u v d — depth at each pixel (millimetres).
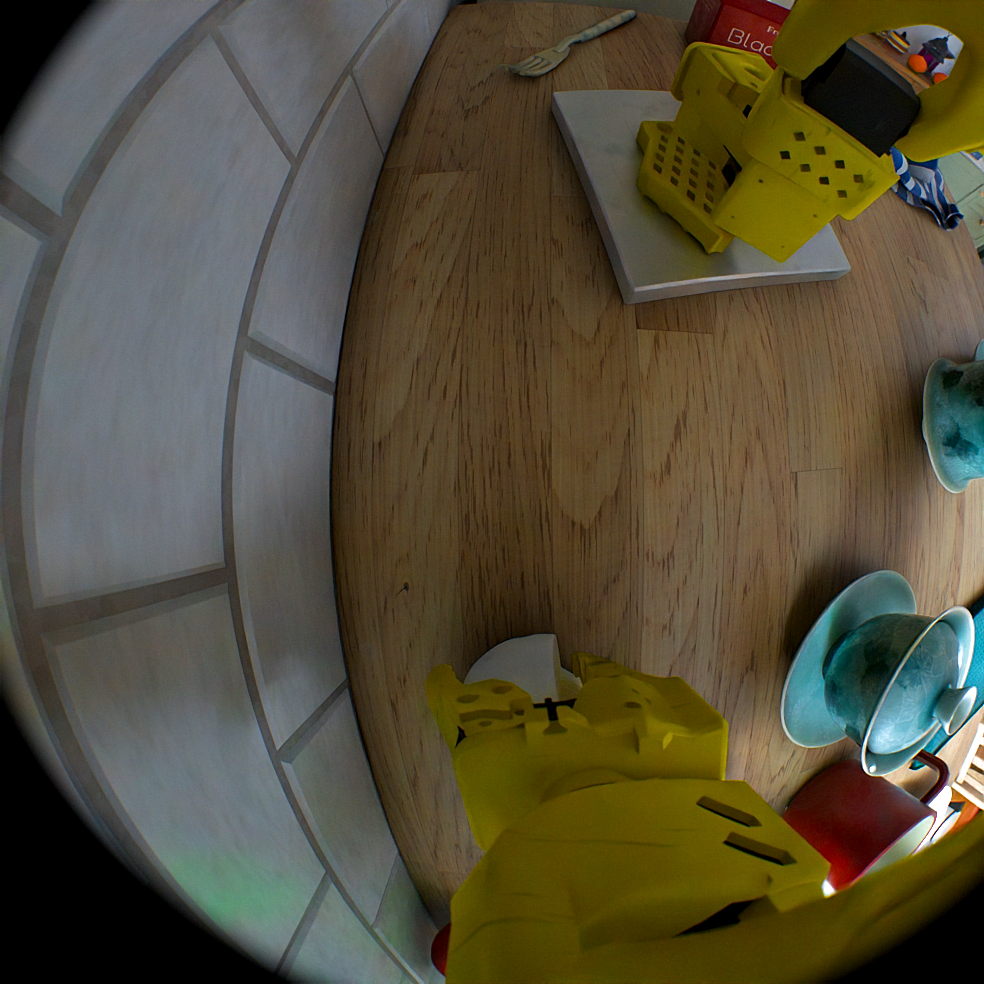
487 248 190
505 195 197
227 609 78
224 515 87
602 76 223
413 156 198
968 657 100
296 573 122
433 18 198
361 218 176
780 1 221
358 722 150
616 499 176
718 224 149
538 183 200
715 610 171
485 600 164
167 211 52
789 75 83
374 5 111
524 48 225
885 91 57
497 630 162
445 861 128
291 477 127
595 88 220
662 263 177
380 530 165
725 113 136
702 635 169
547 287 189
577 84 219
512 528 171
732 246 183
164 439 62
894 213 234
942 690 86
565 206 198
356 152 152
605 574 171
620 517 175
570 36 214
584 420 181
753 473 184
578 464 177
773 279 192
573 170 203
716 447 184
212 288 77
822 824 111
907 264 224
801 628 173
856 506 186
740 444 185
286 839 53
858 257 216
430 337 181
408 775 142
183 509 68
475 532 169
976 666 166
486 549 168
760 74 126
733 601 173
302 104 95
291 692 98
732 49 127
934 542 188
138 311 50
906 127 64
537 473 175
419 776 143
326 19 82
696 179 169
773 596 175
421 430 174
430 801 139
